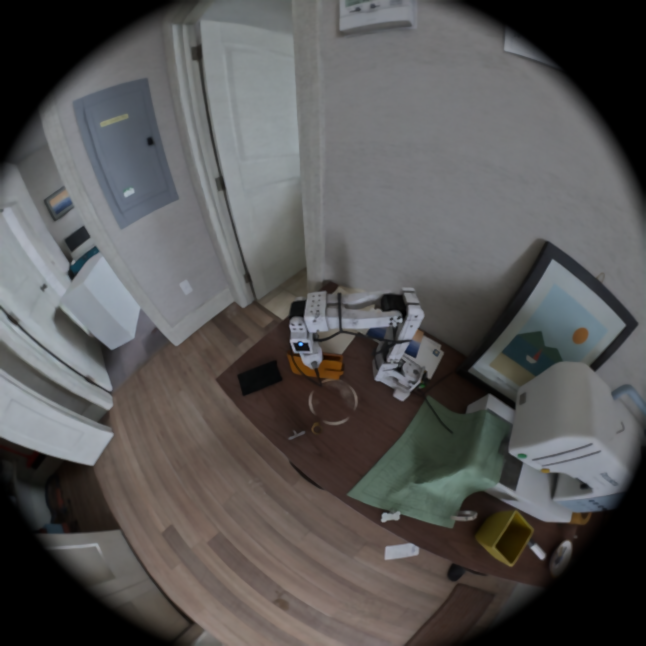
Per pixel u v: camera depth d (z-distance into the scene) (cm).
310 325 26.3
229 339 143.3
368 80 19.4
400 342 27.4
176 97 42.0
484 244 28.6
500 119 12.1
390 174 32.7
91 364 98.1
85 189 41.5
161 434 93.4
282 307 163.6
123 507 54.8
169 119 53.3
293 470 86.9
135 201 67.7
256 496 76.7
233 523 65.2
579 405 9.1
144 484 69.7
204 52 28.2
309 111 29.7
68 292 80.8
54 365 55.7
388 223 41.1
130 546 38.1
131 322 149.4
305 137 35.8
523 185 16.6
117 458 75.6
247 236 124.5
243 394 41.1
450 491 24.8
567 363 13.5
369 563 50.8
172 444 90.4
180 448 89.6
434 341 49.7
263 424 37.7
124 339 138.4
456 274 37.0
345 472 31.2
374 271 53.4
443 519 22.0
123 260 78.8
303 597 38.0
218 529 61.7
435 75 12.8
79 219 154.3
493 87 8.8
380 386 42.7
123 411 99.0
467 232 29.8
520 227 21.3
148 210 77.1
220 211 101.5
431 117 19.4
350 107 25.8
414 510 24.5
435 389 41.0
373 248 48.7
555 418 11.3
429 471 26.9
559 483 12.3
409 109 20.4
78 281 89.2
